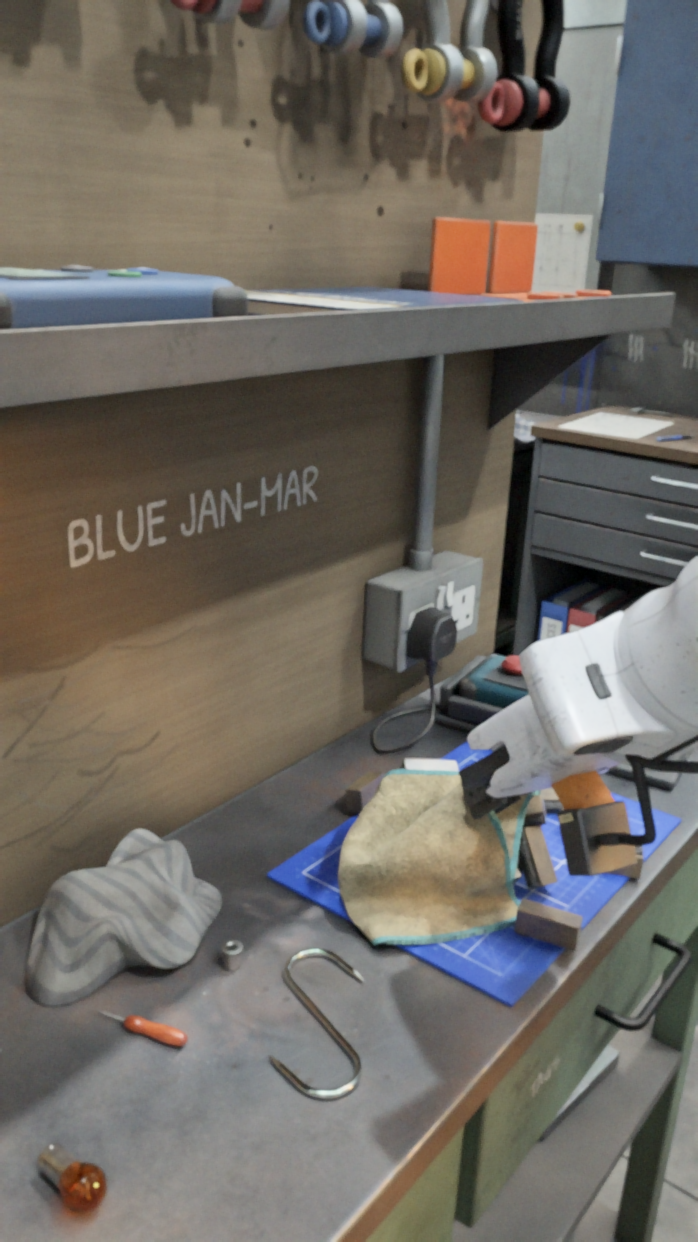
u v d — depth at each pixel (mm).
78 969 671
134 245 668
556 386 3126
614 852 646
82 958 672
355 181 824
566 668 564
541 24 978
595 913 766
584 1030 822
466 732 1042
